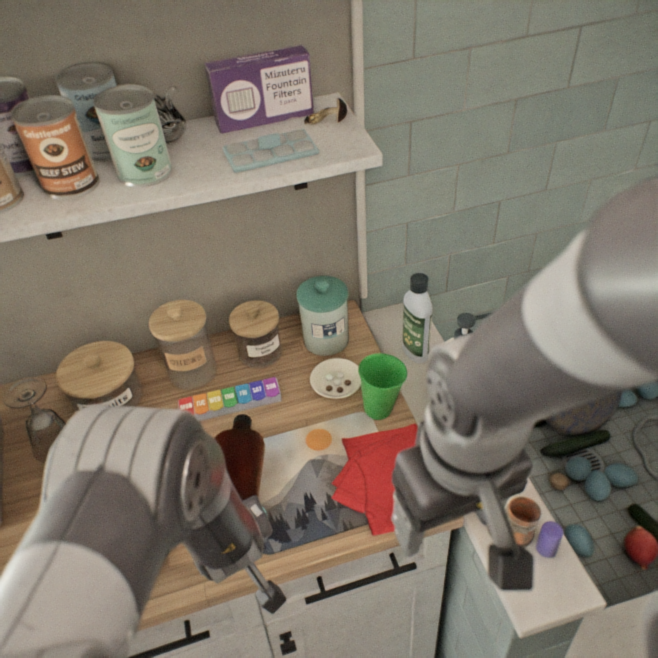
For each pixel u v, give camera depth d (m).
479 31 1.097
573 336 0.266
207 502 0.509
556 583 1.011
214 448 0.525
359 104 1.113
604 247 0.234
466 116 1.196
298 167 0.946
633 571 1.592
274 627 1.172
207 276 1.276
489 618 1.099
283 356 1.317
